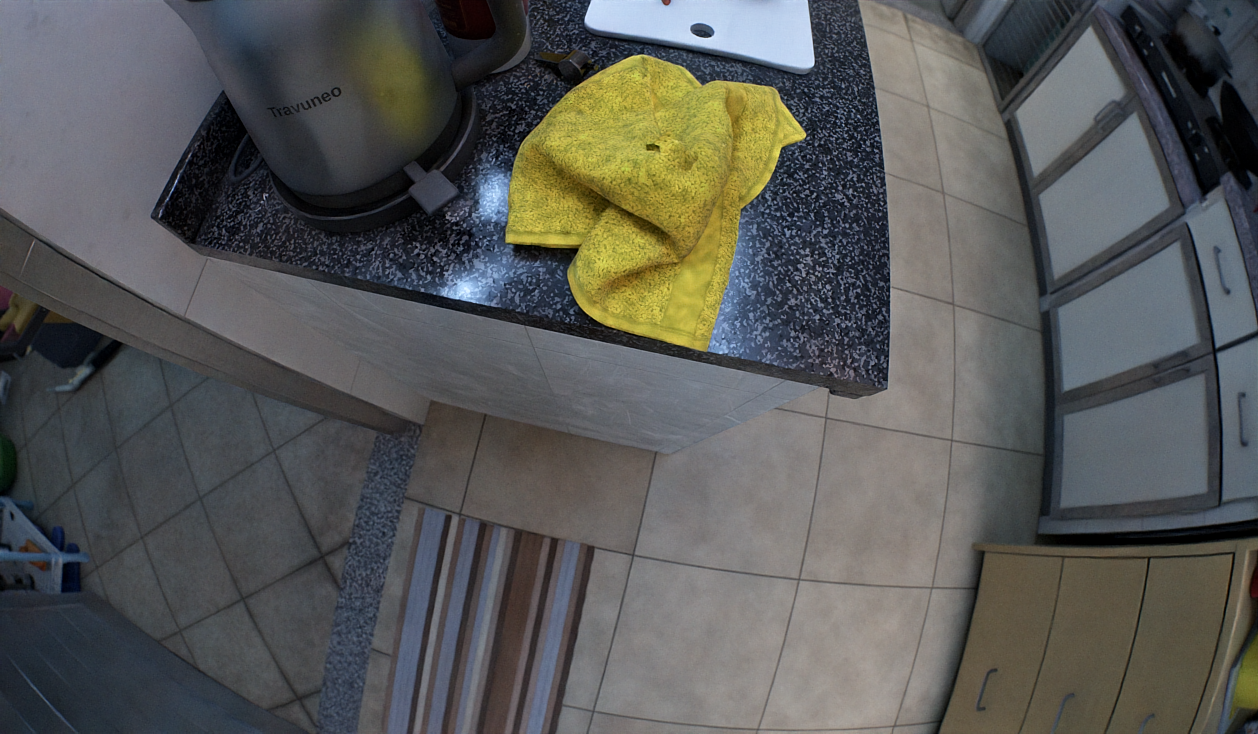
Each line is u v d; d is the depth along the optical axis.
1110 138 0.889
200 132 0.355
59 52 0.187
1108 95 0.871
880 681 0.935
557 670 0.976
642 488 1.113
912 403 1.158
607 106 0.375
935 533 1.049
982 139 1.441
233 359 0.534
